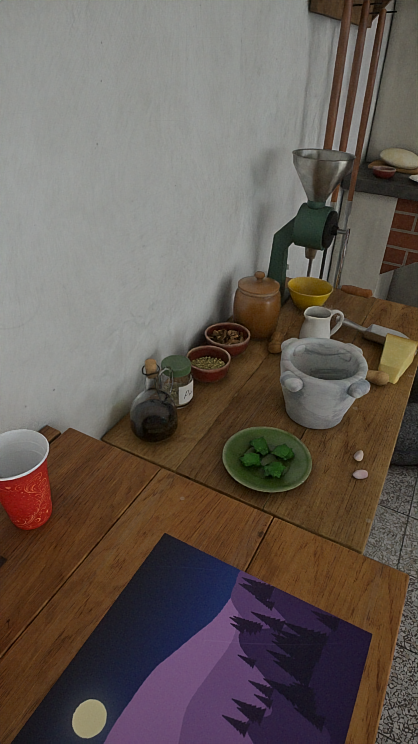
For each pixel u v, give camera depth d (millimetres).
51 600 487
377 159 2242
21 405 656
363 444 869
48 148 563
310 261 1548
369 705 413
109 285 753
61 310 670
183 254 941
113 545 544
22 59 495
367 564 533
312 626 472
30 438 548
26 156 538
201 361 1037
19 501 517
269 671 435
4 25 464
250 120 1030
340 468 818
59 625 465
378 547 1590
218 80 862
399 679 1244
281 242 1237
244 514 587
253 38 929
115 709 405
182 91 773
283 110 1180
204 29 774
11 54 481
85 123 604
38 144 548
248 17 886
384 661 445
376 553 1570
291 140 1295
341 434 891
